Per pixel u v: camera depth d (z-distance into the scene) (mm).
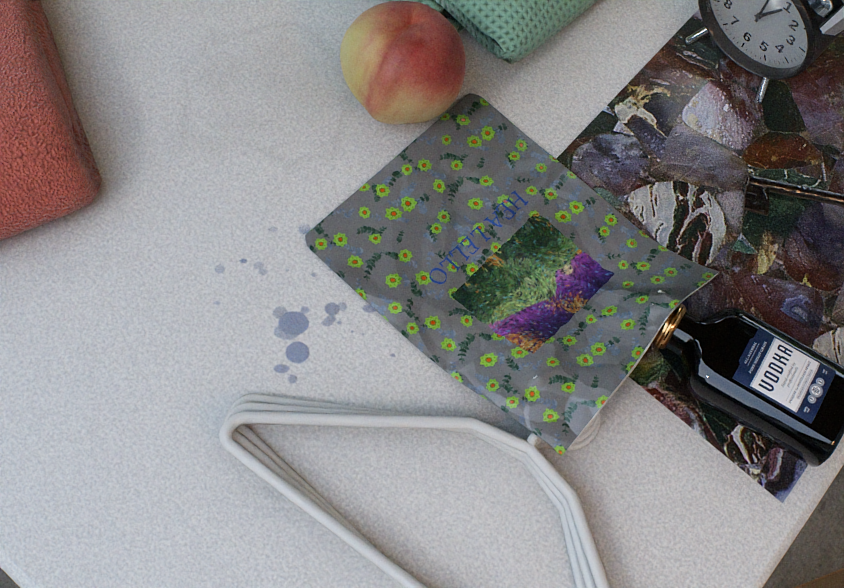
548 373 664
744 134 782
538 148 753
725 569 652
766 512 670
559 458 668
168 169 713
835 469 689
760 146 780
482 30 747
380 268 701
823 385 655
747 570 654
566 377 662
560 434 646
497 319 696
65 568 603
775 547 662
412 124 750
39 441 630
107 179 704
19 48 676
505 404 658
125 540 614
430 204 725
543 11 766
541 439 657
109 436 637
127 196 701
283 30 768
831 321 730
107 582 603
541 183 741
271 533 627
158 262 685
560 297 706
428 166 736
